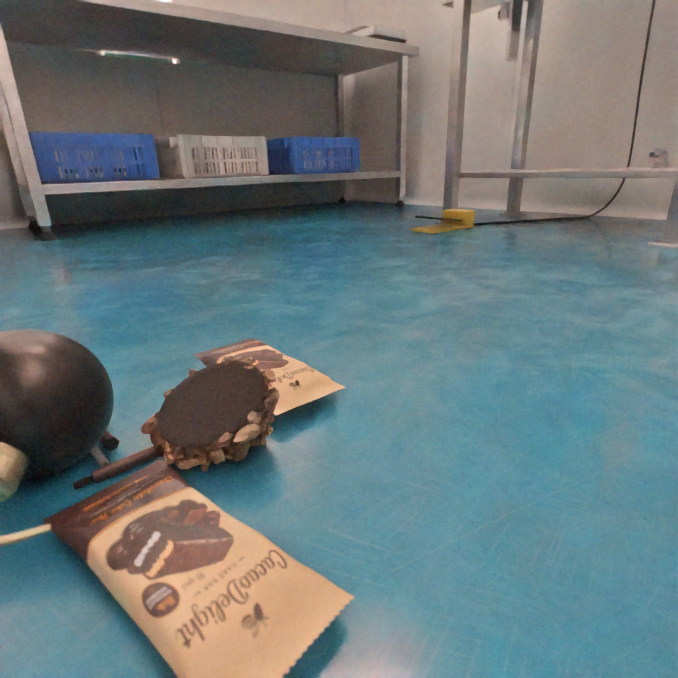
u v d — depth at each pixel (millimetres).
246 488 315
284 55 2138
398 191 2448
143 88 2127
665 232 1125
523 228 1503
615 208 1767
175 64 2179
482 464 333
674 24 1496
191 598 206
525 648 206
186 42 1875
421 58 2324
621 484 308
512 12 1614
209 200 2456
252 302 756
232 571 219
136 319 686
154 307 744
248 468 336
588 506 289
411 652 206
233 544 236
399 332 600
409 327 618
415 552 259
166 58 2128
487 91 2078
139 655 208
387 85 2549
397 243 1286
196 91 2268
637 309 664
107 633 218
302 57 2187
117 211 2203
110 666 204
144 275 979
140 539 240
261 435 332
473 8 1663
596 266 938
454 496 301
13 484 277
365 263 1034
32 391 287
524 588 235
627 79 1636
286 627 202
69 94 1967
